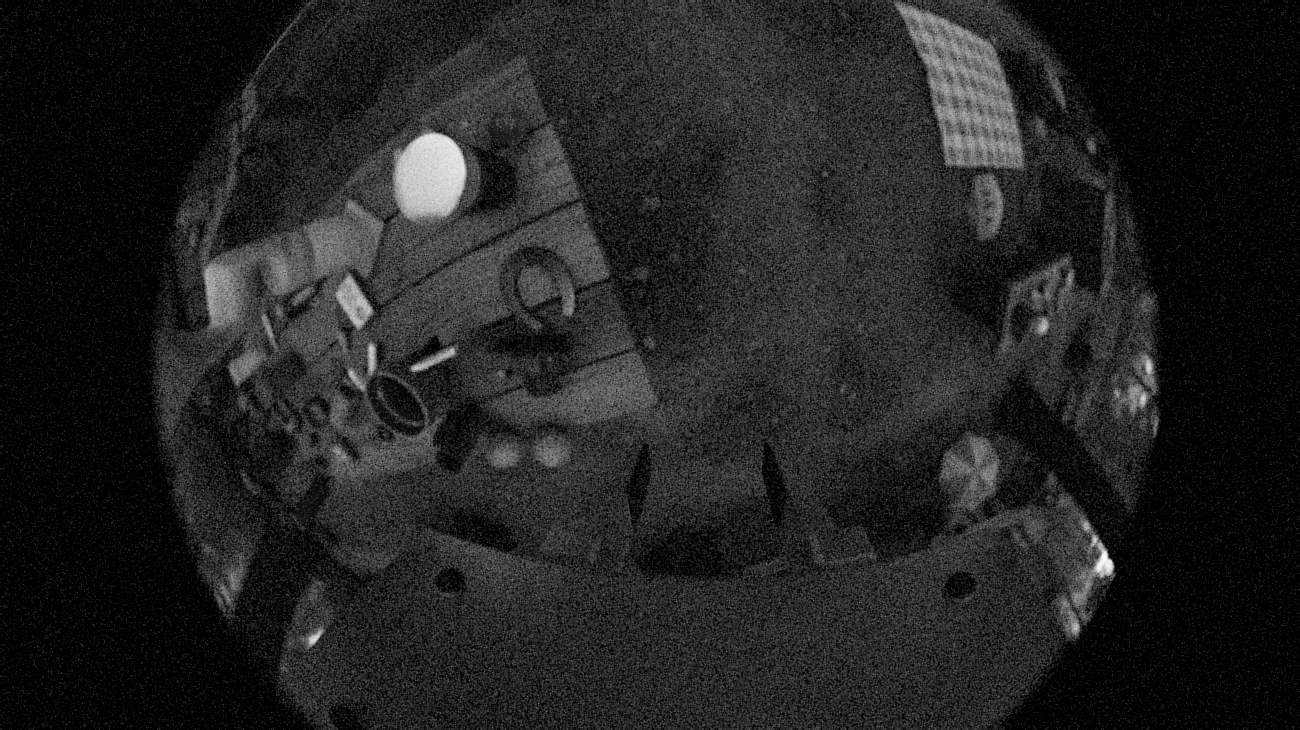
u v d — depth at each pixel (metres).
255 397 0.320
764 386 1.553
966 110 0.806
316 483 0.599
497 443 0.548
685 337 1.395
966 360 1.610
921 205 1.117
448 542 0.053
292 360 0.449
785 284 1.301
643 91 0.905
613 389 0.572
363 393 0.541
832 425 1.740
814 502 0.076
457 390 0.553
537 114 0.348
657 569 2.084
